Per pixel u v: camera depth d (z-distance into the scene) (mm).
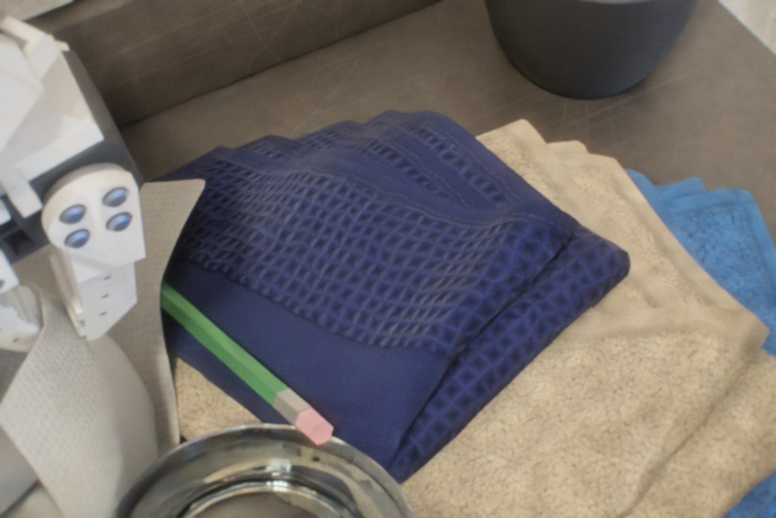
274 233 462
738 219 506
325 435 390
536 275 419
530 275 416
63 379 372
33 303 381
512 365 411
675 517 396
